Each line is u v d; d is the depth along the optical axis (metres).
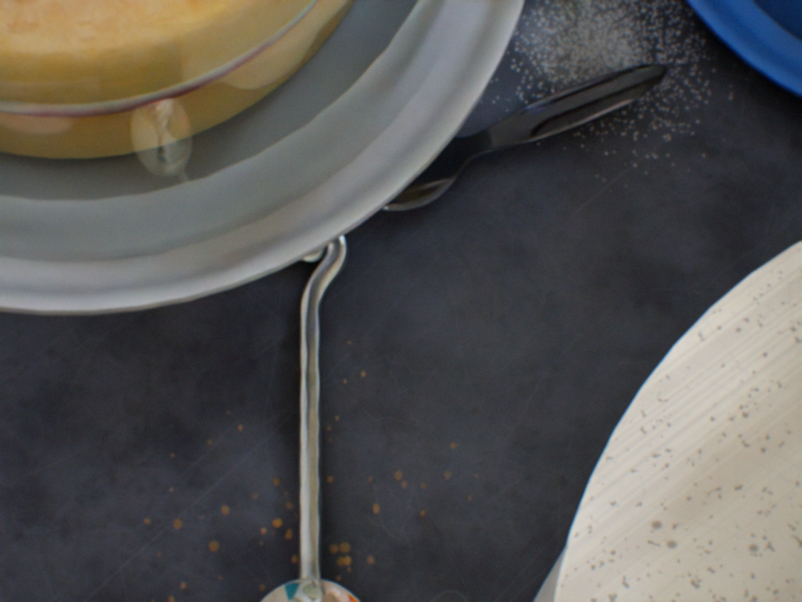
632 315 0.746
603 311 0.746
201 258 0.641
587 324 0.744
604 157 0.764
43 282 0.636
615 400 0.737
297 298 0.742
